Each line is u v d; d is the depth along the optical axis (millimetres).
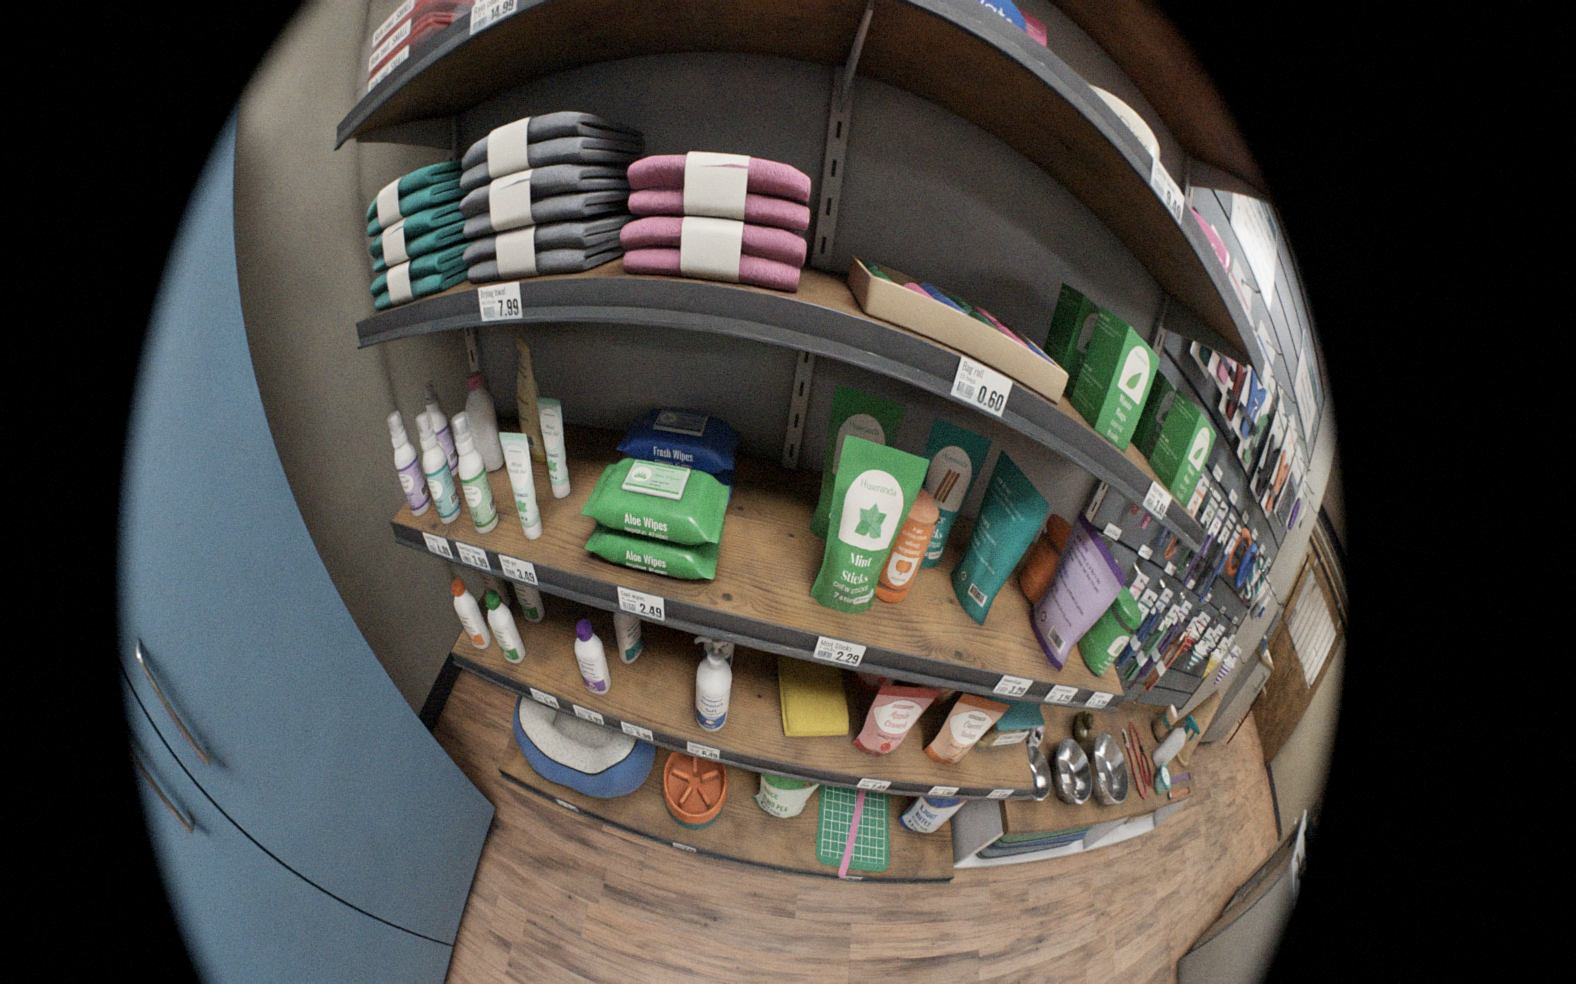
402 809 574
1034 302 441
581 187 297
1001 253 419
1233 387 242
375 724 511
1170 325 300
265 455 227
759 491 659
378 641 862
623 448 565
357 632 465
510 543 527
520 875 940
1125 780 735
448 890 711
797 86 357
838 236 481
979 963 845
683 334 615
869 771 710
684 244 315
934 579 576
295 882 239
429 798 672
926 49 196
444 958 643
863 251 485
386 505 851
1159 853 887
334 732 400
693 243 314
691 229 306
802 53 306
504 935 818
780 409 667
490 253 336
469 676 1311
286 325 351
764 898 1012
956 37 151
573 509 585
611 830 1084
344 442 643
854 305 357
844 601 498
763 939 938
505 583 893
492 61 232
